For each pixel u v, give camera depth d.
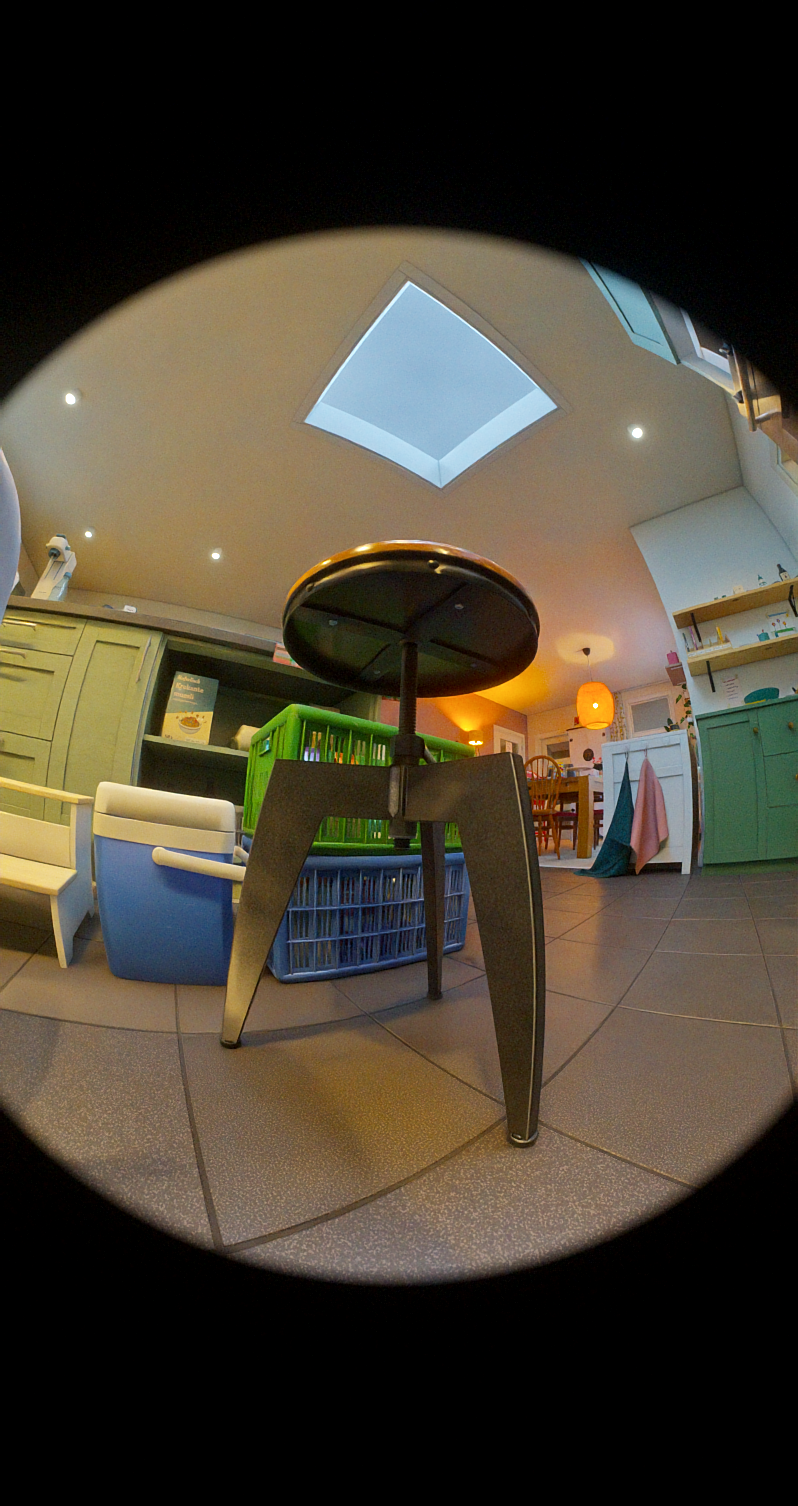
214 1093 0.174
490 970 0.232
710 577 1.311
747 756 0.958
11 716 0.518
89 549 1.909
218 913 0.457
